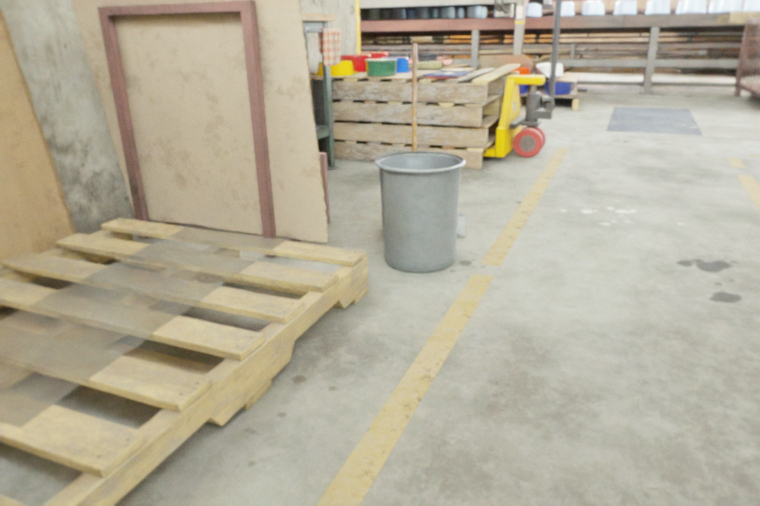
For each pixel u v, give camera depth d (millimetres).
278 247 1803
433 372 1383
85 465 911
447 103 3265
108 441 959
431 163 2056
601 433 1167
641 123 4773
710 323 1585
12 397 1080
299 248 1791
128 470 949
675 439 1146
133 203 2273
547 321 1612
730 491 1017
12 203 1913
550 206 2633
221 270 1642
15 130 1929
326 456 1118
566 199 2734
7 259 1745
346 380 1358
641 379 1341
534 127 3658
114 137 2314
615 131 4440
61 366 1178
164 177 2309
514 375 1366
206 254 1754
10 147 1912
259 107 1900
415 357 1448
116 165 2451
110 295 1822
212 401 1136
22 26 2005
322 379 1364
